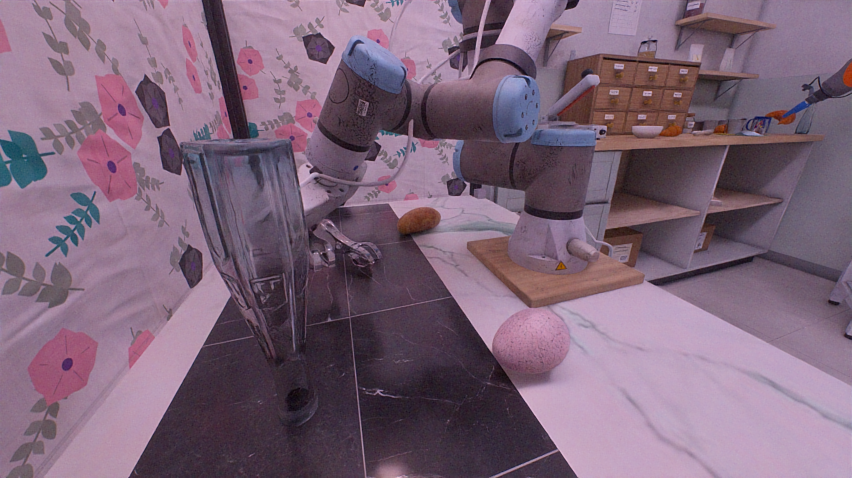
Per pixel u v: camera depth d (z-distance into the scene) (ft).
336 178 1.110
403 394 0.870
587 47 5.368
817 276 6.140
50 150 0.784
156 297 1.140
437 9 2.495
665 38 5.877
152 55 1.306
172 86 1.444
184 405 0.836
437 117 1.054
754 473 0.683
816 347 4.232
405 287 1.421
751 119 6.337
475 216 2.480
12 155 0.690
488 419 0.797
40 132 0.762
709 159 5.135
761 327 4.637
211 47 2.016
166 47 1.431
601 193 4.187
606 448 0.735
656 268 5.725
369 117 0.978
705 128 5.976
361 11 2.325
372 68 0.878
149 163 1.194
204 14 1.962
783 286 5.773
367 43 0.903
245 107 2.283
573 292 1.317
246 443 0.738
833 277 5.955
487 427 0.777
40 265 0.723
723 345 1.070
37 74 0.773
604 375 0.944
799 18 5.992
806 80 5.995
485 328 1.155
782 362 0.995
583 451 0.728
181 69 1.556
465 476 0.670
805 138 5.413
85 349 0.816
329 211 1.359
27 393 0.662
